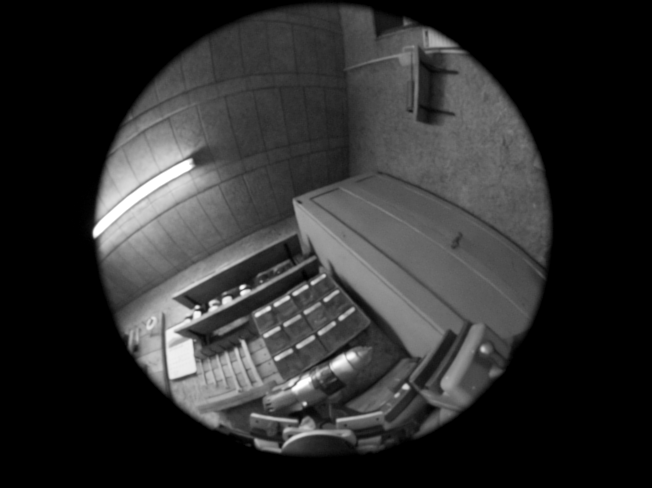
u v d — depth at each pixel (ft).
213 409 0.684
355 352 0.554
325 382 0.455
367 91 2.762
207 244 3.387
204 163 2.414
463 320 0.881
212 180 2.729
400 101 2.297
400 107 2.409
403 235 1.869
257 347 1.742
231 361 1.500
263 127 2.775
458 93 1.241
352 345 1.791
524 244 1.183
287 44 1.654
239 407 0.998
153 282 2.519
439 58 1.027
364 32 1.499
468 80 0.929
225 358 1.520
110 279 1.300
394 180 3.258
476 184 1.868
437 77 1.347
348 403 1.104
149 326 1.453
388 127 2.986
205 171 2.519
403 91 2.105
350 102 3.405
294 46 1.755
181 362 1.282
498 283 0.979
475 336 0.257
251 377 1.351
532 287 0.683
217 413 0.799
